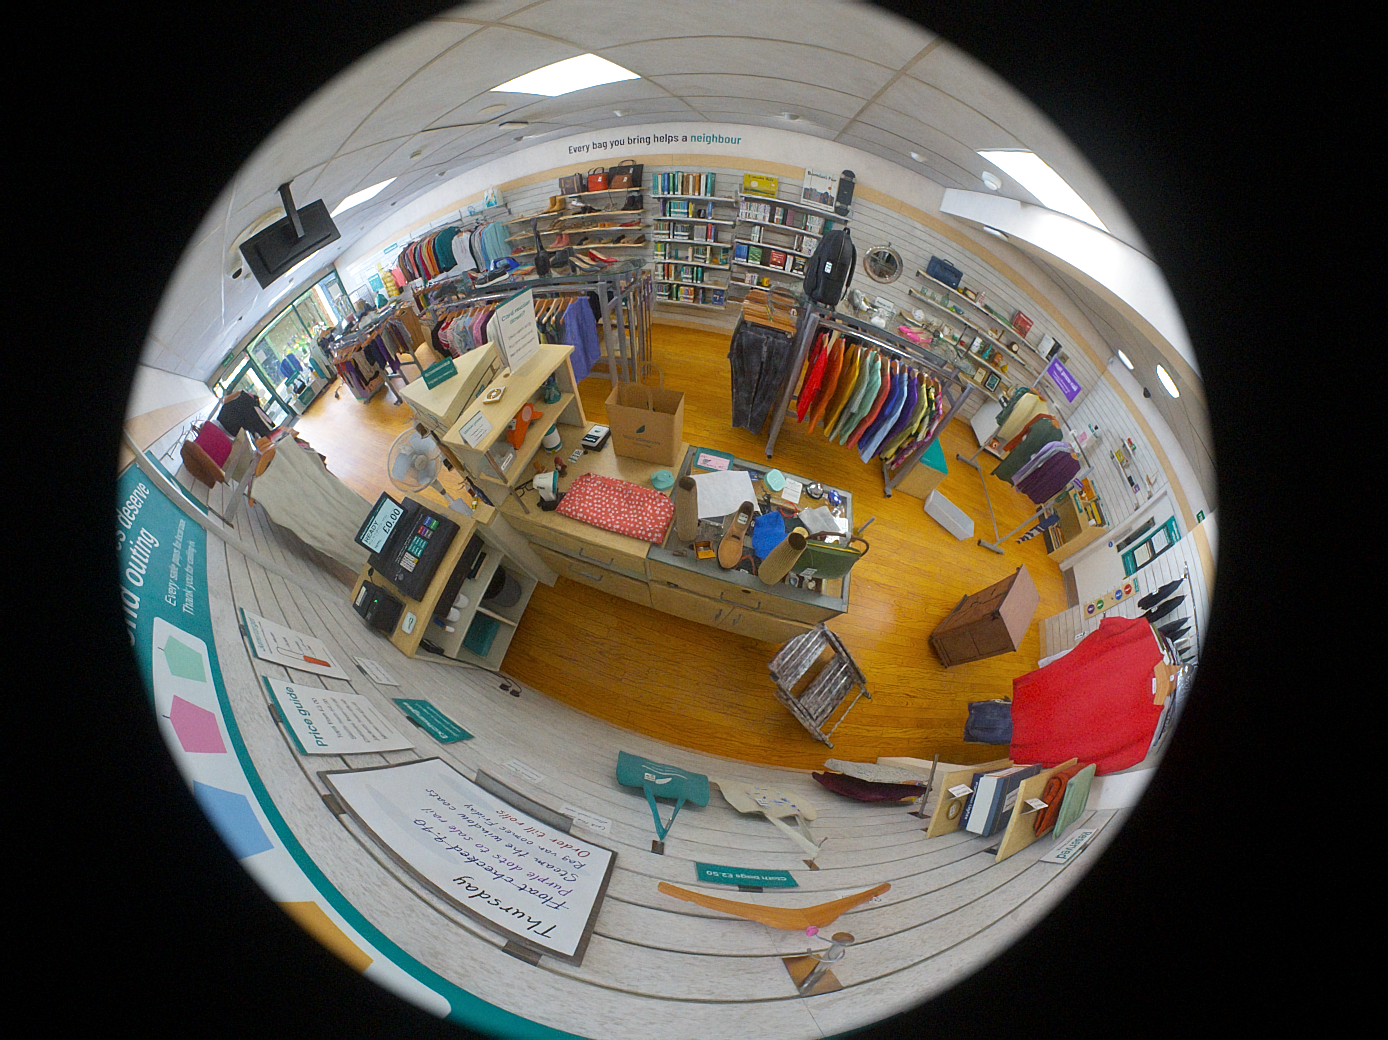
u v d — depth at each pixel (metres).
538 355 1.068
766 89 0.510
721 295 3.069
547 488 1.096
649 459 1.330
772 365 1.892
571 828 0.391
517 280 2.190
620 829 0.446
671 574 1.219
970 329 2.056
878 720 1.477
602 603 1.940
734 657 1.767
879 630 1.798
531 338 1.003
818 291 1.454
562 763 0.725
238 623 0.181
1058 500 1.150
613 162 1.888
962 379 2.617
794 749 1.448
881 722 1.467
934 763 0.621
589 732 1.202
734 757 1.449
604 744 1.096
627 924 0.159
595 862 0.291
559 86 0.452
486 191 2.100
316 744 0.172
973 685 1.464
